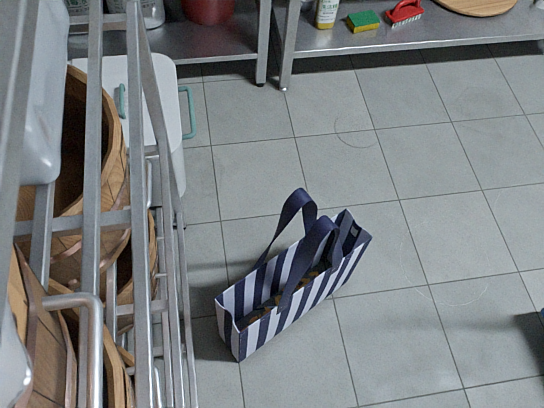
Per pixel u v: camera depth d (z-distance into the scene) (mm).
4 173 180
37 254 541
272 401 1254
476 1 1775
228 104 1756
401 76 1873
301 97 1792
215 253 1457
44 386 358
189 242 1471
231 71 1840
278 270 1241
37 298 378
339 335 1350
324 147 1680
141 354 492
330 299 1403
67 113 905
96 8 751
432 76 1882
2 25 215
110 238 839
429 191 1610
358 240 1229
